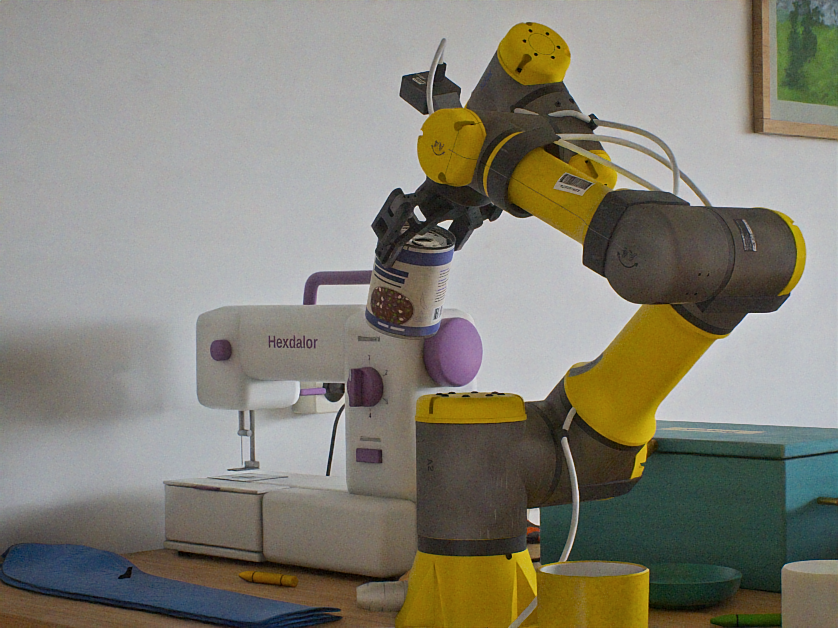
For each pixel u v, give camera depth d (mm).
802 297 3182
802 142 3183
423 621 1505
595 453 1559
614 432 1547
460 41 2582
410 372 1937
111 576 1922
